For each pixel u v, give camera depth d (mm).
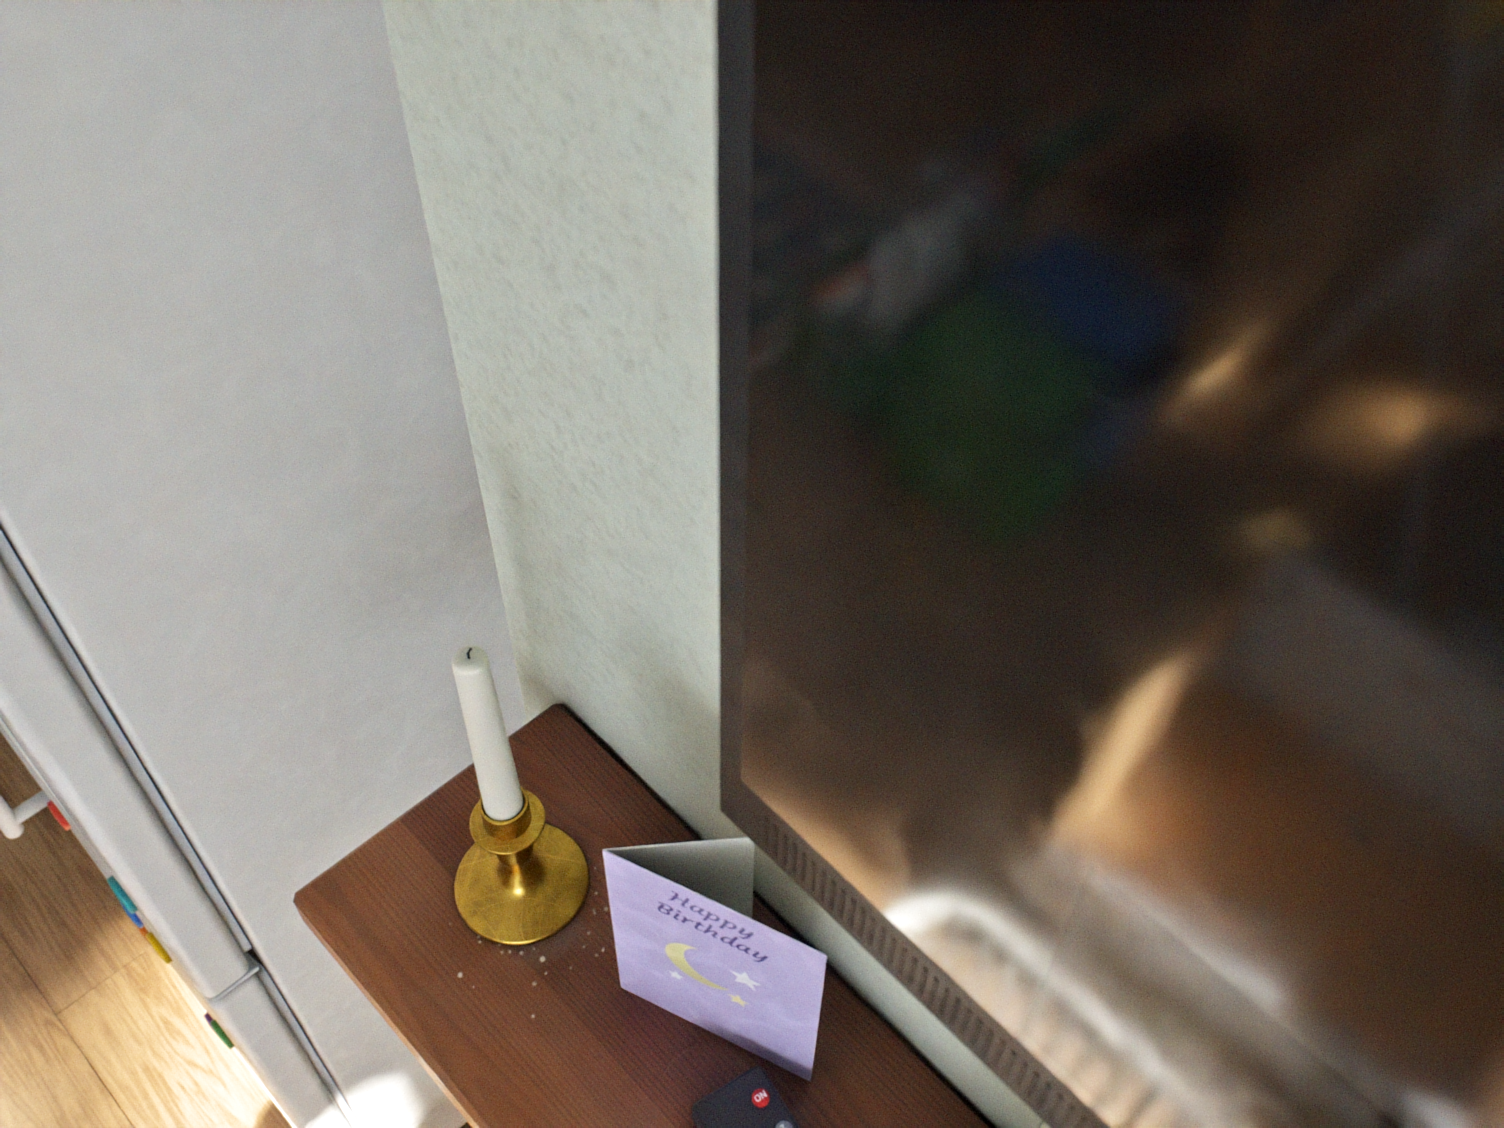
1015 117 268
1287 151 230
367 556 1067
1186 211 251
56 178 727
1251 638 298
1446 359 229
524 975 868
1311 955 344
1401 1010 330
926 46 274
